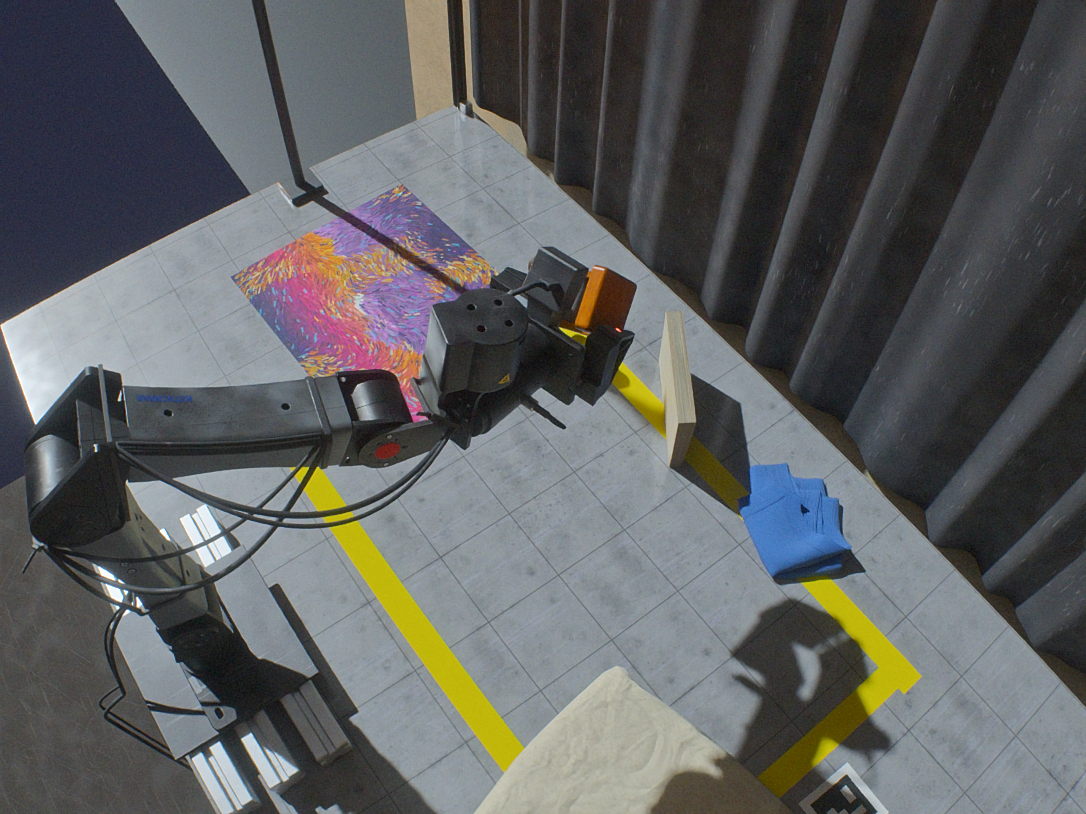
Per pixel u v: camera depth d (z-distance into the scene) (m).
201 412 0.613
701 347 1.239
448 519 1.076
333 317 1.251
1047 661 1.034
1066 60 0.629
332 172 1.435
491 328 0.652
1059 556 0.911
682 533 1.073
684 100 1.057
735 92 0.999
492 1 1.335
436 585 1.026
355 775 0.895
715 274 1.214
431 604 1.012
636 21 1.070
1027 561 0.945
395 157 1.458
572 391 0.775
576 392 0.799
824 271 1.040
